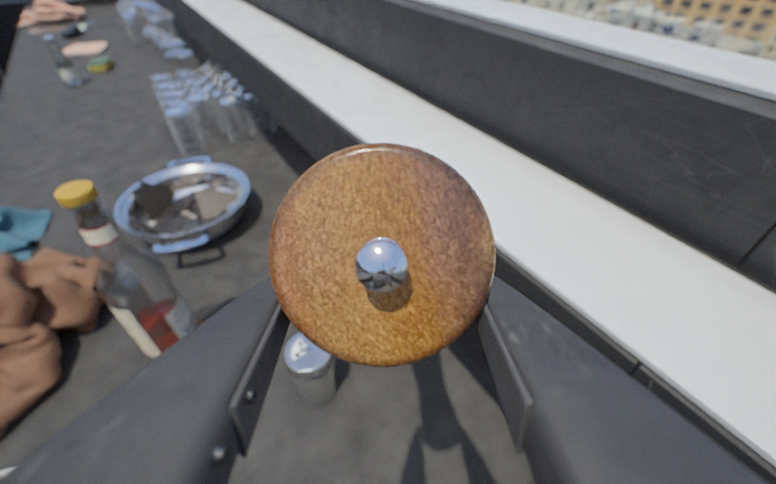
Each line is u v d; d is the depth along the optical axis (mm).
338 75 597
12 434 483
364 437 491
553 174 384
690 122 285
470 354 587
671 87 288
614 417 62
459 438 493
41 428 490
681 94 284
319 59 658
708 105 272
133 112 1234
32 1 3259
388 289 77
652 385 225
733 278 278
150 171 965
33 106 1251
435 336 88
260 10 987
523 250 296
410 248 86
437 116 487
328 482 451
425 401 529
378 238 84
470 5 488
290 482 450
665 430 60
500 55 408
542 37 394
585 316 255
